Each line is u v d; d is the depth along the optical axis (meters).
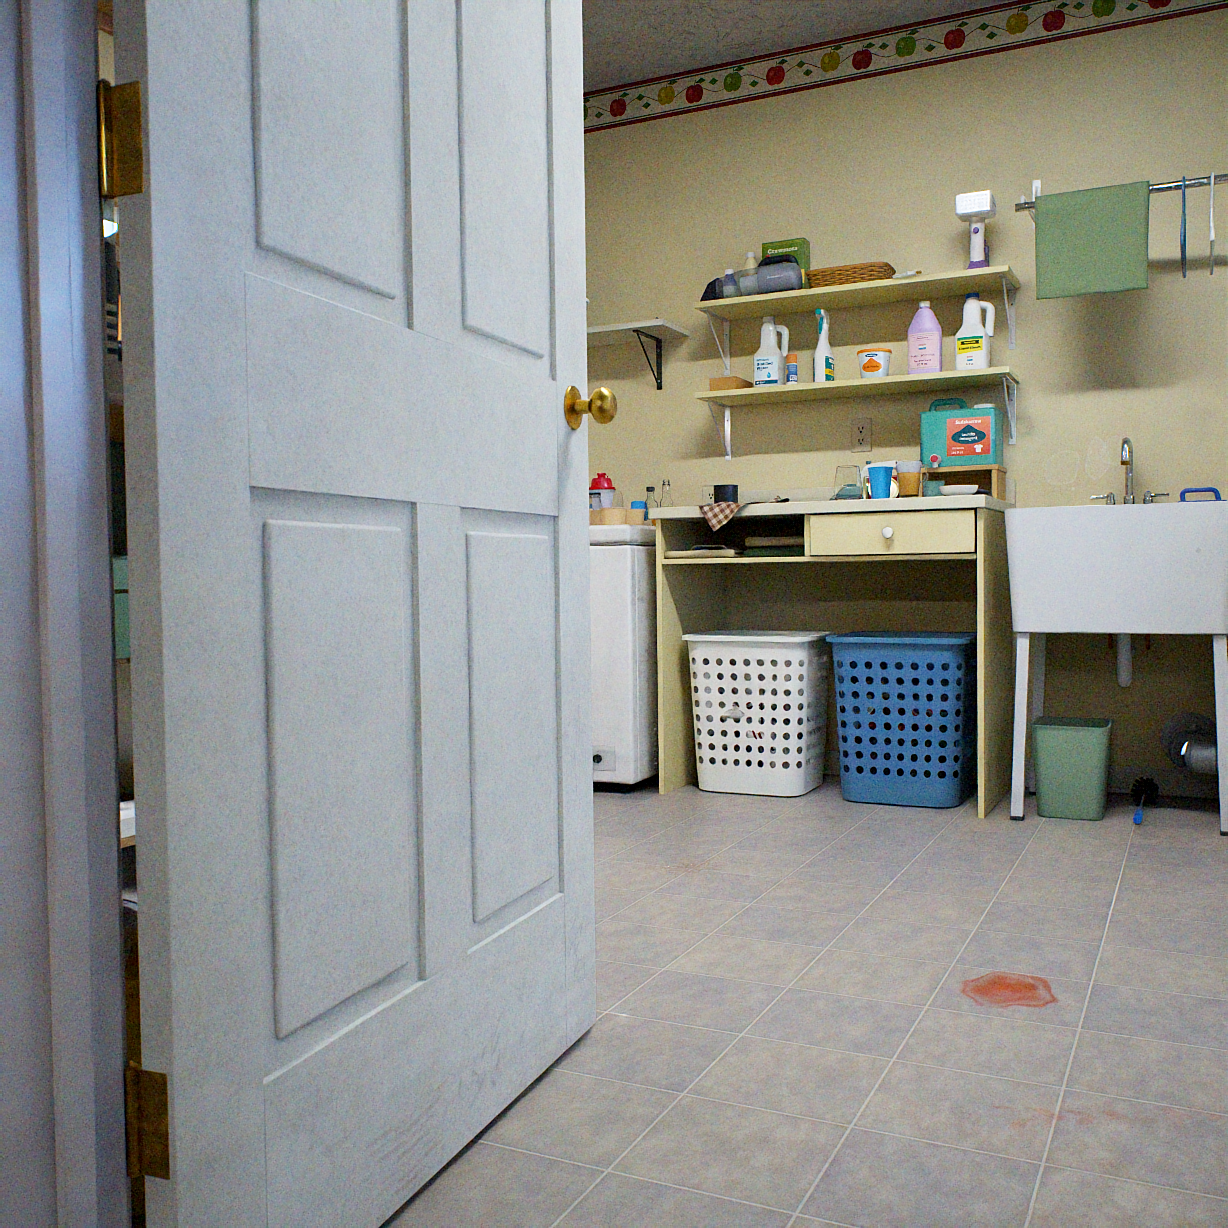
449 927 1.414
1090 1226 1.276
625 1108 1.573
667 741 3.817
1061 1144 1.458
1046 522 3.242
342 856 1.212
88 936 0.945
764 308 4.053
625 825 3.337
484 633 1.502
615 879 2.750
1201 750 3.317
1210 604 3.086
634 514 3.941
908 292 3.848
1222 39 3.535
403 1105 1.317
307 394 1.153
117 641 2.519
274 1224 1.106
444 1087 1.403
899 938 2.281
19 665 0.902
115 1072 0.982
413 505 1.348
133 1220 1.314
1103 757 3.289
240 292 1.061
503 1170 1.413
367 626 1.255
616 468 4.457
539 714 1.655
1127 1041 1.772
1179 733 3.494
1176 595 3.119
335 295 1.210
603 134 4.430
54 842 0.918
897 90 3.955
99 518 0.966
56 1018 0.924
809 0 3.770
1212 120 3.554
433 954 1.379
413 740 1.352
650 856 2.968
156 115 0.964
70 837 0.930
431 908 1.375
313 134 1.166
